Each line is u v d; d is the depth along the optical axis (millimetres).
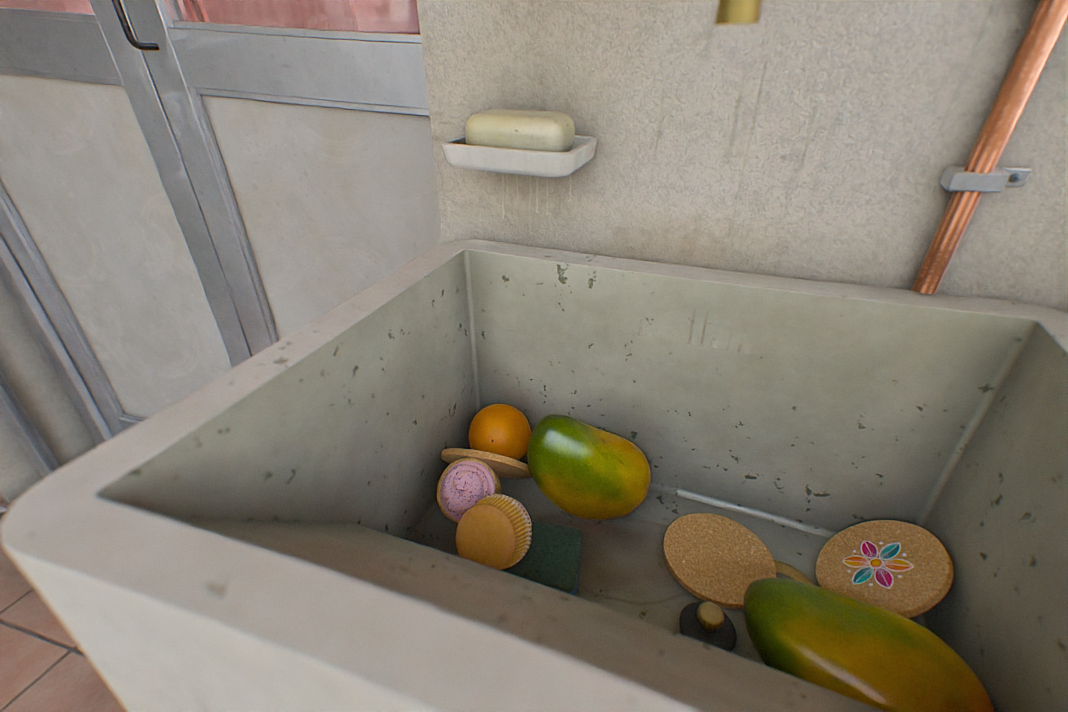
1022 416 395
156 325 1245
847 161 430
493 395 622
